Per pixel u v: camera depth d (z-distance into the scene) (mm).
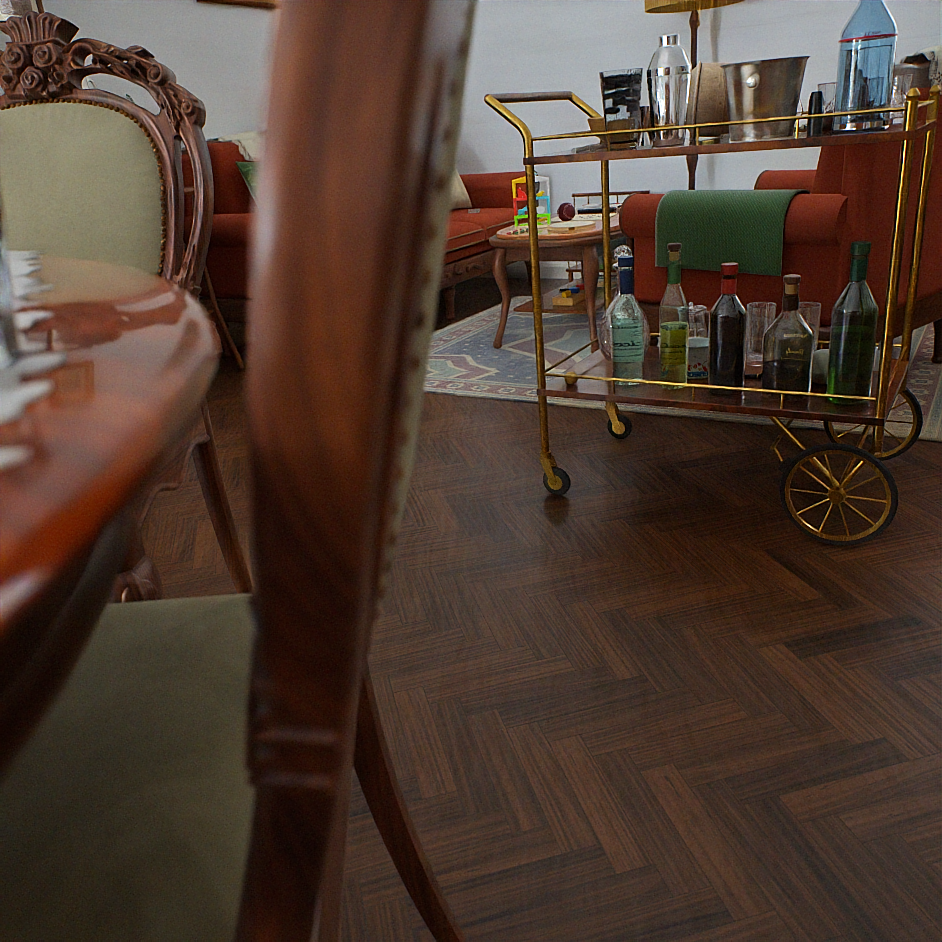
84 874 456
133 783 507
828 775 1151
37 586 184
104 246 1412
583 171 4590
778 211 2230
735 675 1367
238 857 493
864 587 1577
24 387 294
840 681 1332
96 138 1393
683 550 1765
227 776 532
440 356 3415
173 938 438
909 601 1523
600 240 3108
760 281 2364
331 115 214
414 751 1262
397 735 1299
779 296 2333
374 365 237
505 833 1103
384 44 212
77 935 434
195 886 458
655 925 962
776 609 1533
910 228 2267
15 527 188
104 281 535
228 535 1563
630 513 1948
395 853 886
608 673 1398
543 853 1068
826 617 1497
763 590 1596
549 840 1087
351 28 211
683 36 4103
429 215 287
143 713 566
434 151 269
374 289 227
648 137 1832
